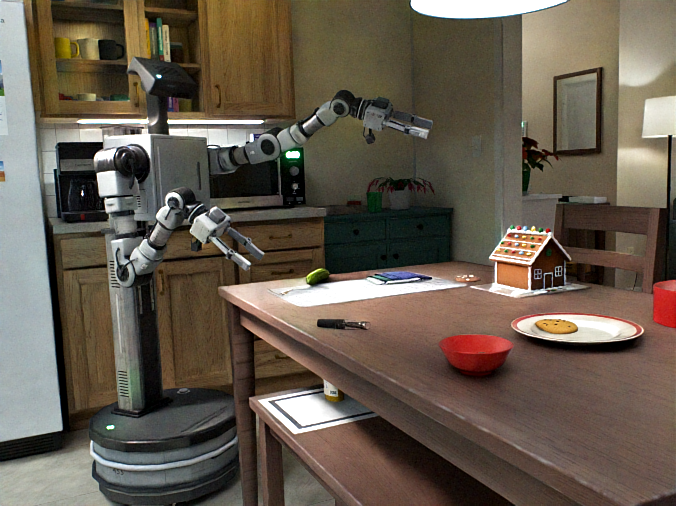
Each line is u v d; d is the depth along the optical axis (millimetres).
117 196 1931
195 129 3453
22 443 2551
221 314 2973
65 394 2968
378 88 3917
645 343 1180
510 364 1083
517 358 1115
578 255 2142
